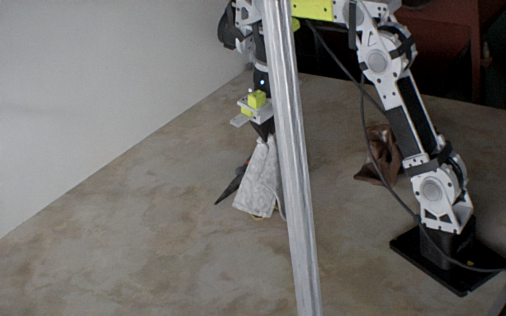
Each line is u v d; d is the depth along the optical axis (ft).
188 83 7.127
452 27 8.553
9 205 5.741
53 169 6.038
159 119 6.904
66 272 5.222
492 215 5.038
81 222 5.755
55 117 5.972
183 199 5.824
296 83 2.382
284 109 2.386
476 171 5.532
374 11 4.239
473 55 8.482
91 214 5.833
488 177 5.438
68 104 6.055
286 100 2.366
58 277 5.184
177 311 4.706
